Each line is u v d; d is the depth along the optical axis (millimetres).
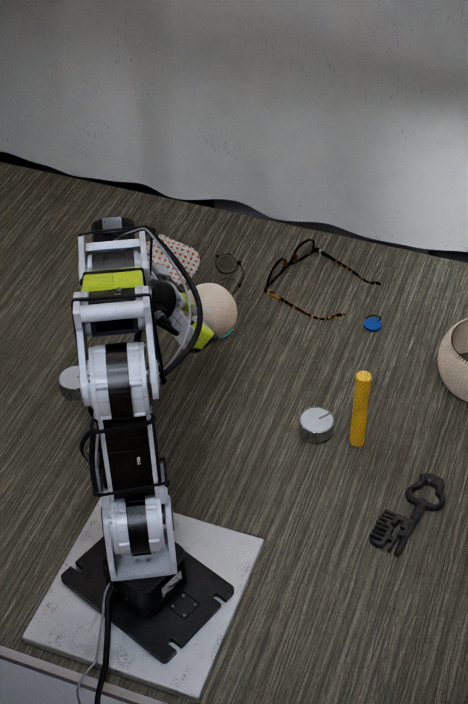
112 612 1222
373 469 1399
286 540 1320
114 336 1585
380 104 1557
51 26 1668
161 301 1308
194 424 1458
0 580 1282
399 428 1450
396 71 1507
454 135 1556
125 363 1020
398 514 1334
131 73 1695
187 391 1503
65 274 1688
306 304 1632
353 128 1614
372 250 1723
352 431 1410
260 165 1727
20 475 1398
